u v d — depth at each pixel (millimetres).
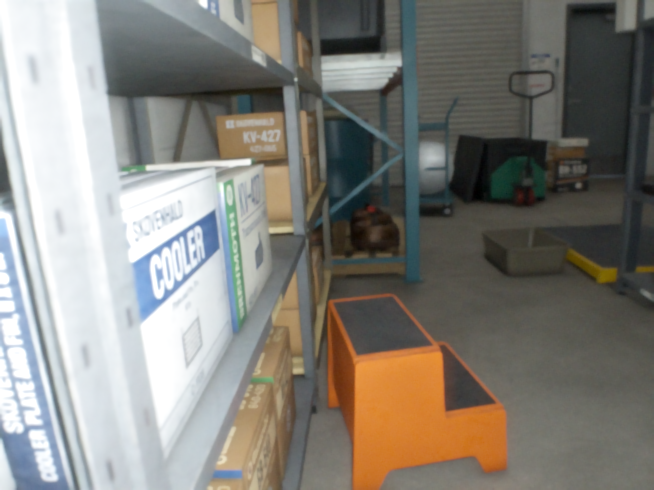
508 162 4664
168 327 480
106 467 278
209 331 612
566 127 6078
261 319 796
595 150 6280
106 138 295
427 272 2786
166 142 1585
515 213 4280
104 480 275
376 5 2455
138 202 427
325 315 2005
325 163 2420
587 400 1460
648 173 6164
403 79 2380
